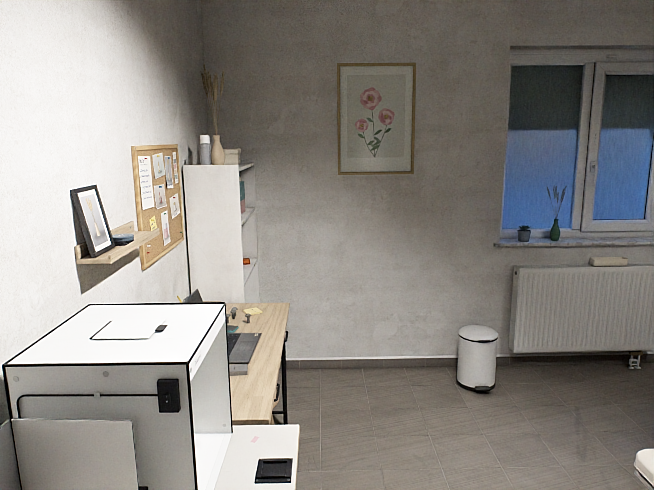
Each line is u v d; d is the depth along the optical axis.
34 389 1.086
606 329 3.590
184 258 2.778
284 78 3.346
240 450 1.464
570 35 3.314
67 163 1.493
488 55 3.333
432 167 3.475
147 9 2.216
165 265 2.434
